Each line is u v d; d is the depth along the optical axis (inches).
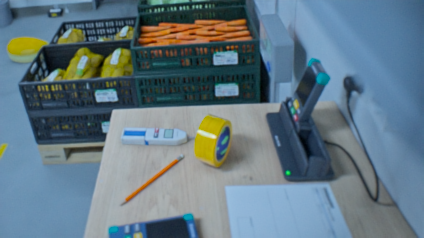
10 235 71.77
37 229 72.24
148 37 83.58
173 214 30.58
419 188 26.25
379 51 7.22
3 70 126.47
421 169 25.73
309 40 47.80
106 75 79.11
